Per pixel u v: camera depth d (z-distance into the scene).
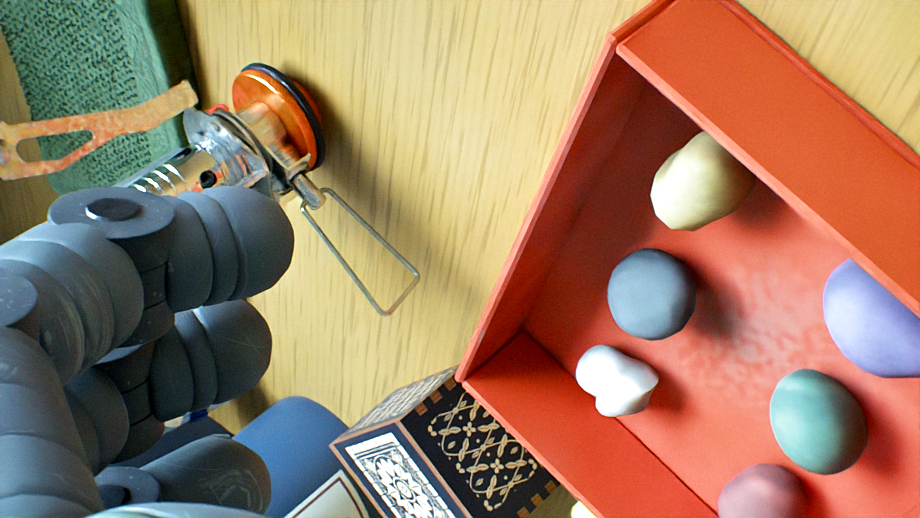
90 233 0.203
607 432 0.426
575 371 0.431
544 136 0.380
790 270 0.337
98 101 0.551
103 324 0.198
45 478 0.151
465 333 0.472
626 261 0.360
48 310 0.189
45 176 0.672
